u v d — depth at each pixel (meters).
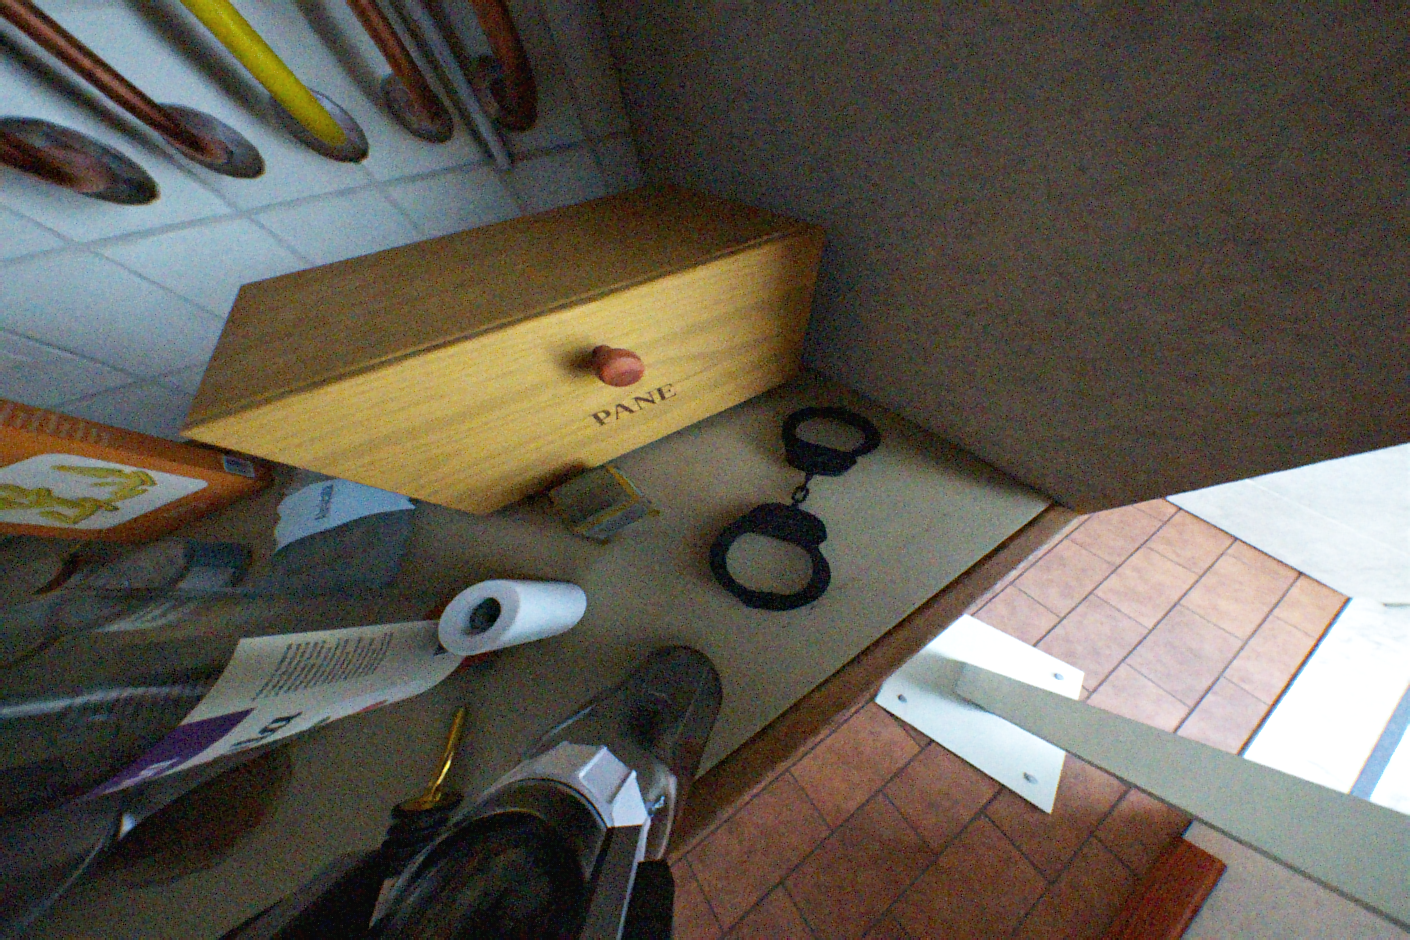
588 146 0.313
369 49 0.218
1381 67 0.087
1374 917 0.471
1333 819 0.300
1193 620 0.869
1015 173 0.149
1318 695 0.759
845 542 0.241
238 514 0.304
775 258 0.193
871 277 0.238
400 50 0.190
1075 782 0.711
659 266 0.178
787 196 0.244
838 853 0.678
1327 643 0.814
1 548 0.303
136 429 0.307
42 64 0.175
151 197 0.218
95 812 0.180
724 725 0.183
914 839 0.681
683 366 0.232
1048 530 0.233
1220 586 0.912
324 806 0.176
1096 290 0.155
